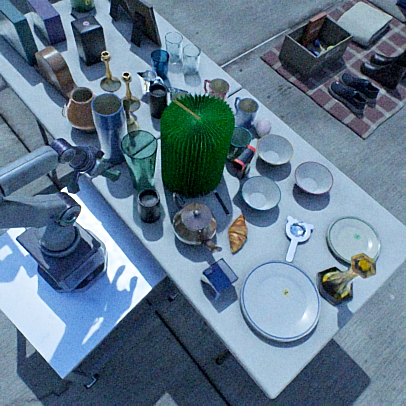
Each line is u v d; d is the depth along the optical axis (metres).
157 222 1.257
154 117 1.466
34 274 1.321
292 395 1.711
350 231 1.281
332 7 3.105
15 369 1.680
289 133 1.482
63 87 1.440
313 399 1.710
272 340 1.105
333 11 3.062
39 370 1.684
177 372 1.721
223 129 1.088
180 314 1.843
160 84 1.392
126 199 1.289
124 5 1.689
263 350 1.090
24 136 2.274
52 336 1.230
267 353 1.087
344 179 1.397
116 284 1.325
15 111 2.358
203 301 1.143
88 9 1.725
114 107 1.223
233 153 1.337
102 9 1.750
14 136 2.268
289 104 2.560
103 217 1.444
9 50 1.581
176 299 1.876
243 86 2.609
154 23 1.536
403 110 2.610
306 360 1.086
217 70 1.619
